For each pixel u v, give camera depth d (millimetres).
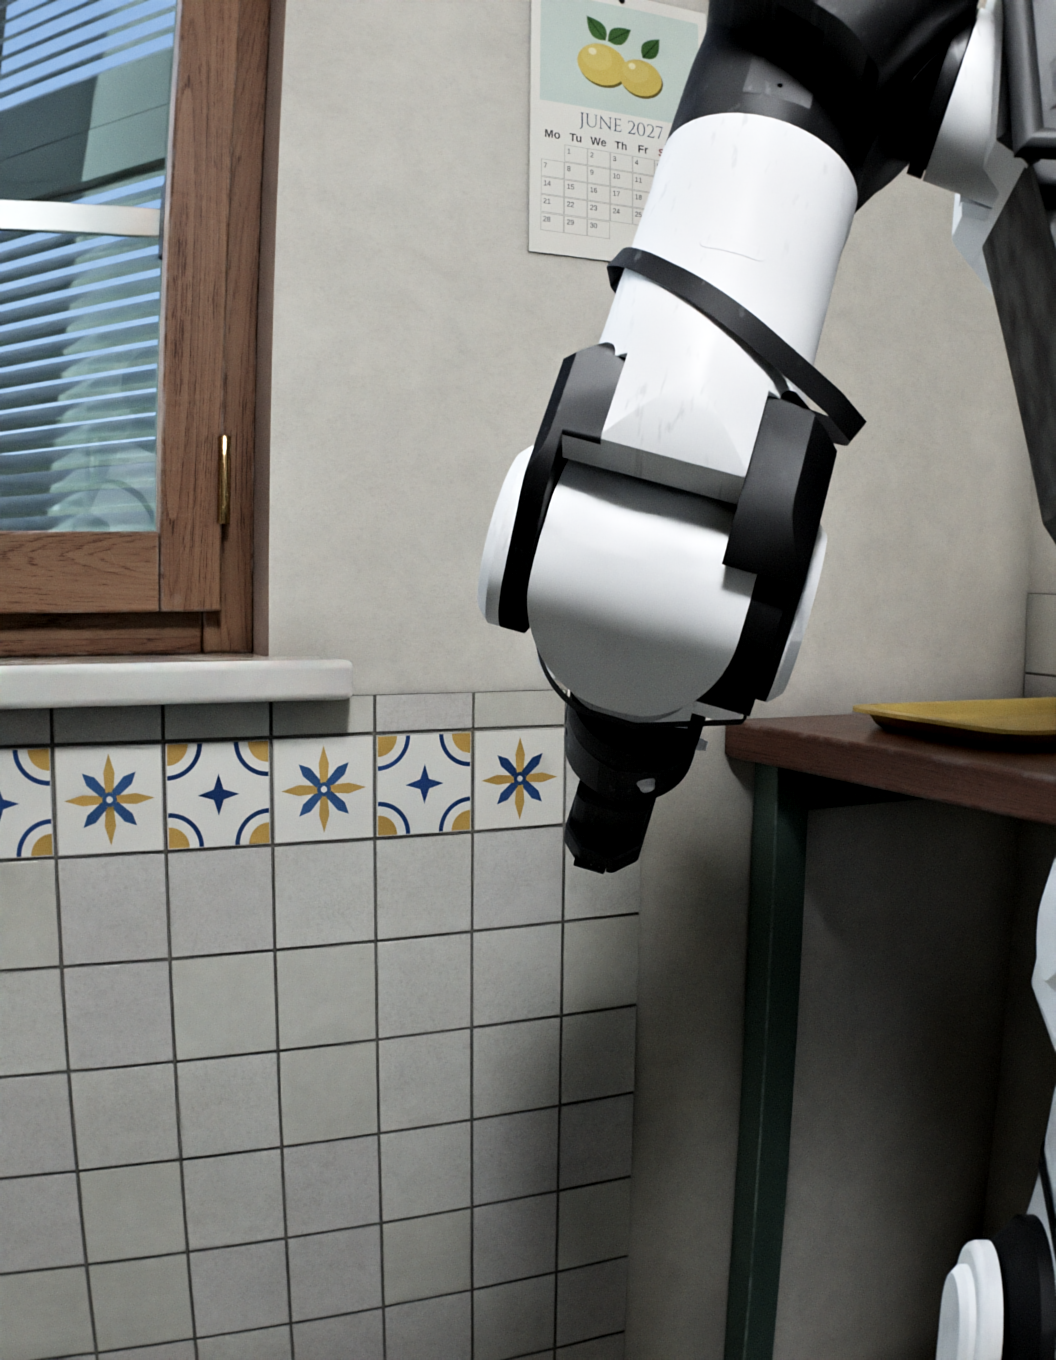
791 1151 1556
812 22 526
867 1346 1647
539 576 539
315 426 1248
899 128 588
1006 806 1079
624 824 933
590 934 1405
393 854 1306
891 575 1549
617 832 946
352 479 1267
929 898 1614
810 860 1529
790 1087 1483
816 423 520
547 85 1314
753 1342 1498
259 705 1239
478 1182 1373
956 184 600
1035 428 621
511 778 1353
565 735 913
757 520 511
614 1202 1446
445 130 1276
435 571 1310
